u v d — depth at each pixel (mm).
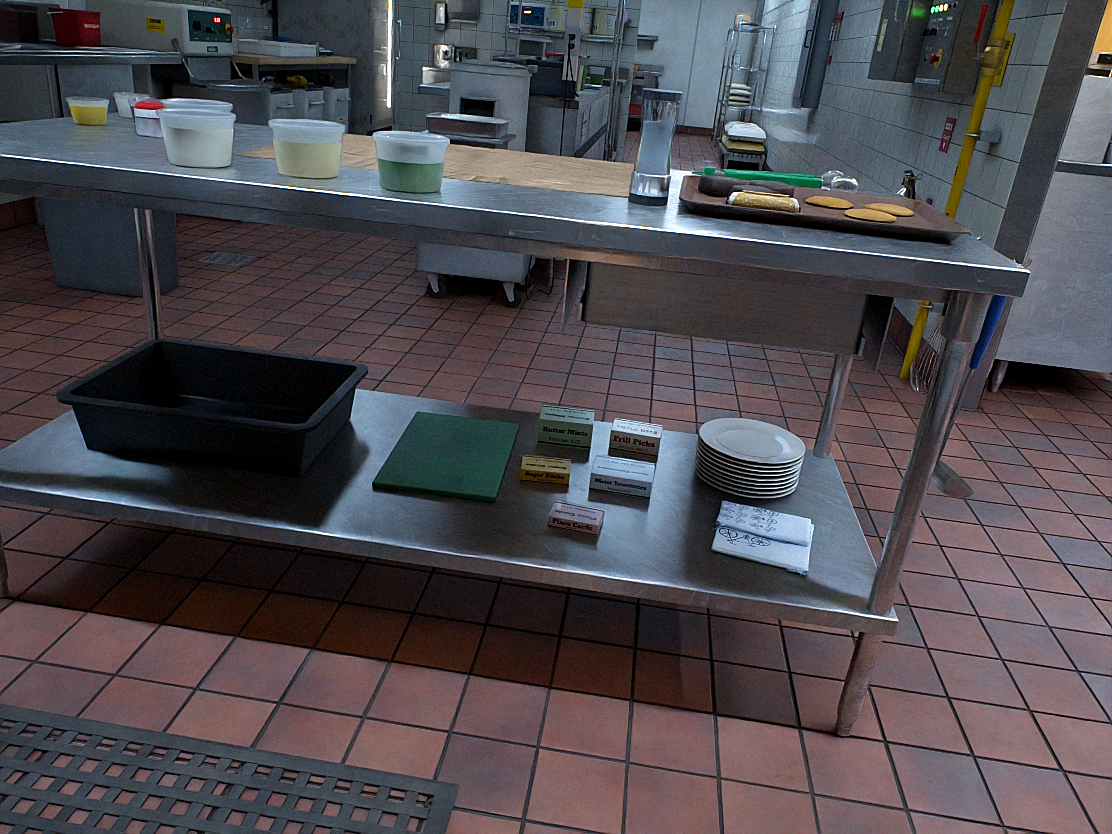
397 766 1434
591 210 1322
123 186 1315
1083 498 2629
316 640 1713
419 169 1308
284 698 1560
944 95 3790
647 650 1777
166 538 2001
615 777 1453
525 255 3882
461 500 1712
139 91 4912
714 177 1564
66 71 3814
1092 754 1605
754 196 1383
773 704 1654
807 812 1420
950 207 3242
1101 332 3291
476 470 1811
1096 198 3111
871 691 1715
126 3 4723
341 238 4998
